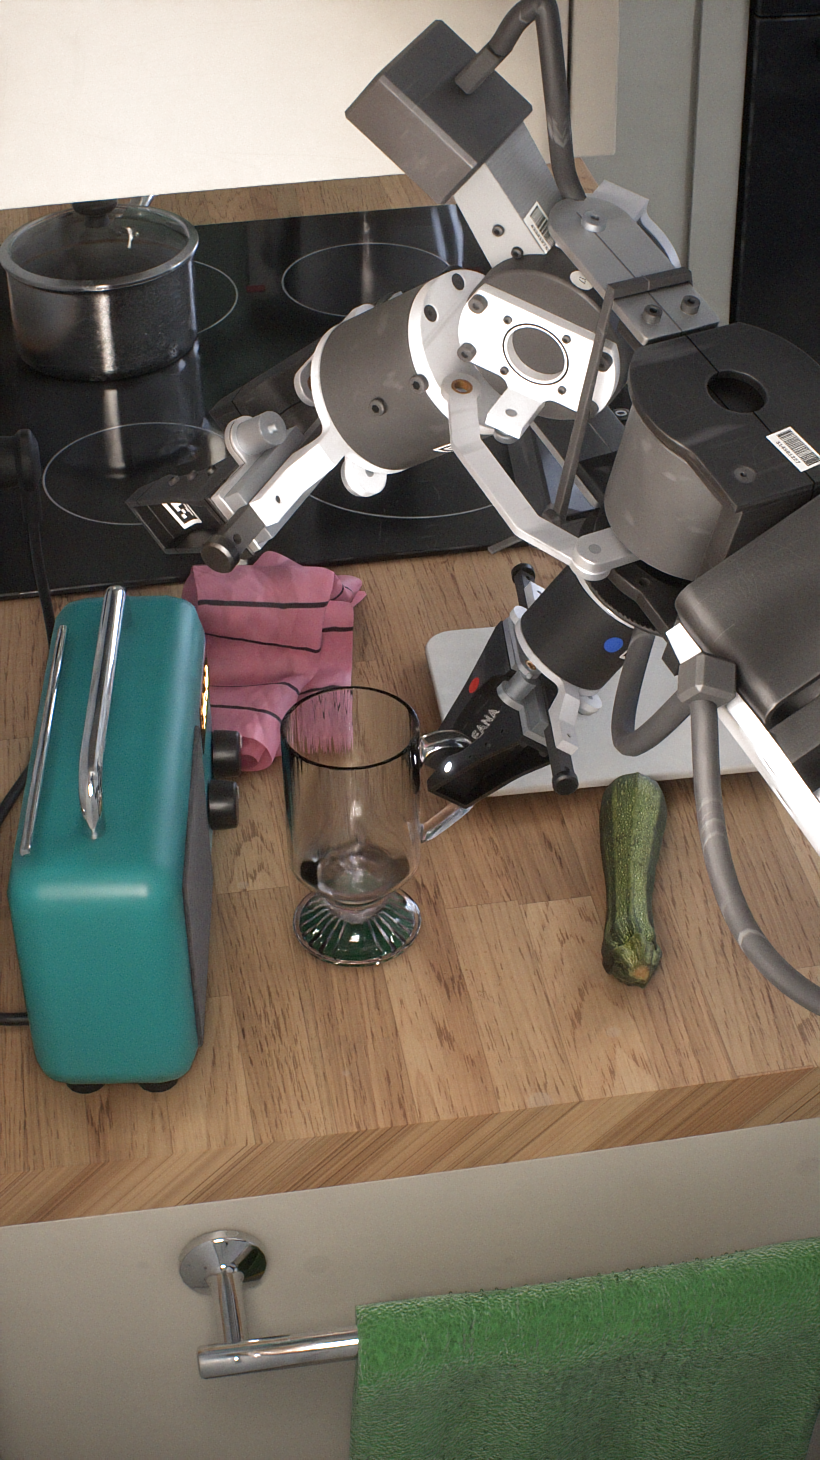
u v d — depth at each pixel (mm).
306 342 1802
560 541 670
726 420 629
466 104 666
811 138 3150
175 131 790
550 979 1204
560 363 692
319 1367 1227
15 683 1431
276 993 1197
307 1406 1248
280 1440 1263
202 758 1202
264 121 794
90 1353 1187
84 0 755
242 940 1231
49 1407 1211
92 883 1042
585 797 1331
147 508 821
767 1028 1171
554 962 1215
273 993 1197
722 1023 1174
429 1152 1134
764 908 1248
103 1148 1106
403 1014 1183
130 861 1049
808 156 3167
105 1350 1188
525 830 1306
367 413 738
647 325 650
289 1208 1142
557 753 1102
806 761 598
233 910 1252
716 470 615
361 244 1956
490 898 1258
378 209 2033
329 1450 1277
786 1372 1160
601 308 671
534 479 1044
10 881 1054
